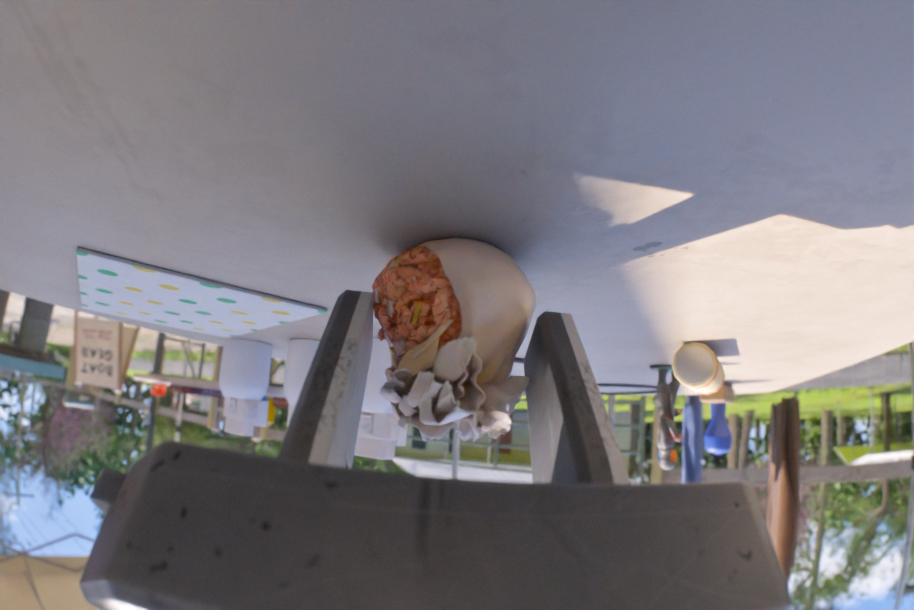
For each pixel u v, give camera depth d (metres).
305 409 0.079
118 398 8.561
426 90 0.061
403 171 0.084
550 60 0.053
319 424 0.076
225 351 0.330
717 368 0.224
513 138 0.072
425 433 0.110
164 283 0.168
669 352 0.270
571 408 0.089
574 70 0.055
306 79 0.059
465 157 0.078
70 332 7.163
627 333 0.219
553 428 0.094
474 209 0.099
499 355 0.114
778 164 0.068
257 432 5.954
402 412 0.112
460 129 0.070
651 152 0.071
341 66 0.056
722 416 0.435
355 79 0.059
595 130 0.067
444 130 0.071
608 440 0.082
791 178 0.071
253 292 0.179
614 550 0.053
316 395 0.082
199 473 0.053
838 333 0.190
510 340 0.115
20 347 1.083
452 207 0.098
